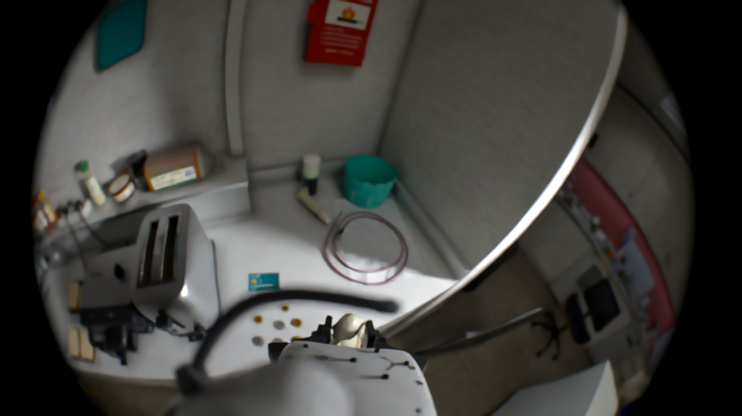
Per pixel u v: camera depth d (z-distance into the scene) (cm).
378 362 11.6
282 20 36.4
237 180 51.8
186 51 28.2
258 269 50.0
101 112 18.1
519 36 25.9
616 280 89.6
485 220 50.7
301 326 42.7
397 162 79.9
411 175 74.5
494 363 112.6
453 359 115.1
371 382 9.1
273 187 73.0
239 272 47.6
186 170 42.3
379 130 82.8
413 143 69.8
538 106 30.1
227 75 39.4
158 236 28.0
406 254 64.4
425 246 69.0
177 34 22.7
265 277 48.9
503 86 36.0
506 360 114.1
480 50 36.9
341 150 81.9
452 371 108.2
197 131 47.0
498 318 143.7
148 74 24.6
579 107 21.3
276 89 52.2
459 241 60.3
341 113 69.4
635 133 60.5
